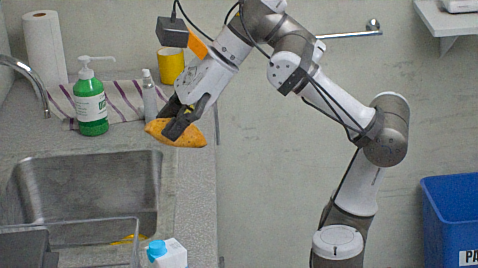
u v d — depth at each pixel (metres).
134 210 2.439
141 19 2.886
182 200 2.121
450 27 2.628
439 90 3.022
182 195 2.143
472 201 3.143
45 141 2.469
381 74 2.991
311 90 1.554
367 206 1.729
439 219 2.853
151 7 2.872
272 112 3.031
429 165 3.132
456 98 3.036
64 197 2.421
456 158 3.125
